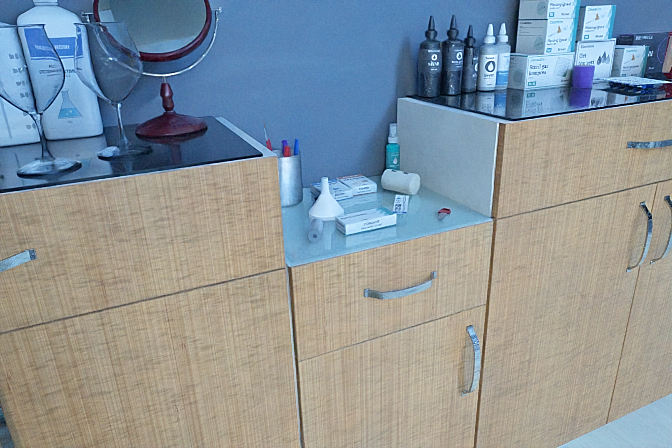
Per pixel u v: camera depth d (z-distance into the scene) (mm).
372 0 1131
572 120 963
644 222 1165
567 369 1230
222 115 1076
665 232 1214
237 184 726
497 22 1288
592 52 1292
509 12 1294
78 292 682
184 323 763
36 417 715
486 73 1208
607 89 1195
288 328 846
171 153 749
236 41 1039
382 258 880
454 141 1039
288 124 1144
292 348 888
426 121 1117
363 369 947
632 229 1155
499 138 919
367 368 950
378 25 1157
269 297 811
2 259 614
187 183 696
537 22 1216
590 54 1291
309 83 1133
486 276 1004
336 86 1163
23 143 838
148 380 769
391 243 882
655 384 1439
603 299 1197
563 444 1336
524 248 1024
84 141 846
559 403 1264
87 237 664
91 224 661
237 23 1028
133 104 997
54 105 840
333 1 1096
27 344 677
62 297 676
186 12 851
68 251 660
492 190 963
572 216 1053
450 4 1216
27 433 717
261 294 803
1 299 645
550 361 1189
